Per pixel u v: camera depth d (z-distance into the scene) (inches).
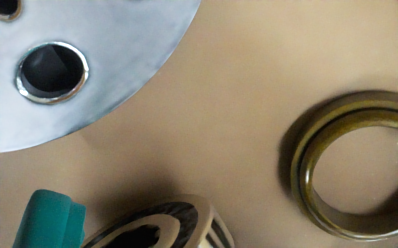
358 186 7.89
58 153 7.81
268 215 8.03
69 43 6.80
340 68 7.43
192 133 7.71
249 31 7.31
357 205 7.97
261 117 7.63
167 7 6.67
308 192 7.54
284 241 8.14
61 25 6.74
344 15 7.24
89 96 6.98
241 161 7.81
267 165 7.82
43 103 7.01
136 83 6.93
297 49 7.37
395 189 7.89
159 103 7.59
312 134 7.46
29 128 7.11
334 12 7.23
